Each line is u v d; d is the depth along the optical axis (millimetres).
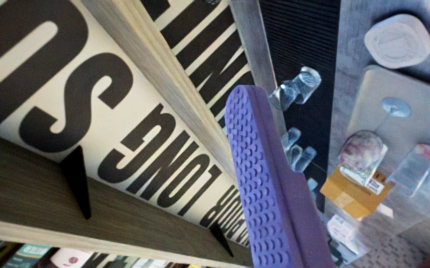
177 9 588
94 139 617
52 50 463
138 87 625
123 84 594
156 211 889
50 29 445
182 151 872
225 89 856
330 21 587
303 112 1030
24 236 350
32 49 443
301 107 1011
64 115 538
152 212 842
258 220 89
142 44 332
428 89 531
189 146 884
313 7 591
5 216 329
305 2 594
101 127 613
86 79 531
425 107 571
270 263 83
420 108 583
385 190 919
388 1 459
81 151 580
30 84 468
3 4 389
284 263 76
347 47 611
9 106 463
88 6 429
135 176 780
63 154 583
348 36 584
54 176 517
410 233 3446
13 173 416
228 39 747
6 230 327
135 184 798
